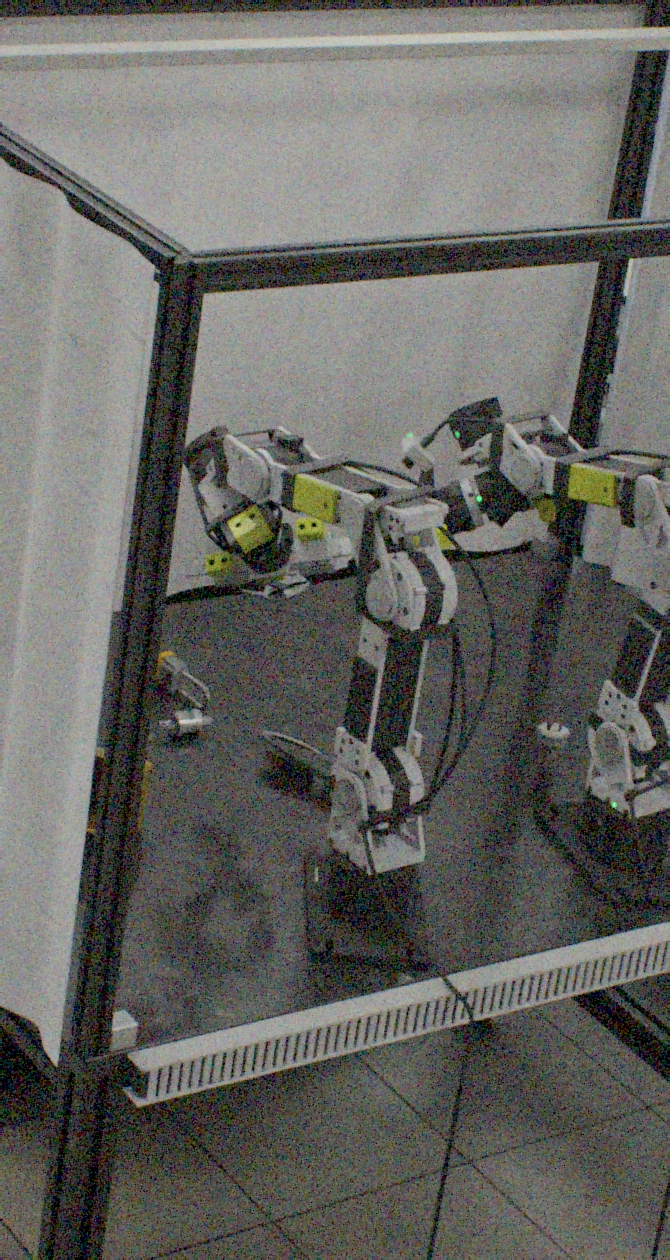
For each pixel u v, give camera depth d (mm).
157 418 2626
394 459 4003
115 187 3560
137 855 3269
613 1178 4158
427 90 3759
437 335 3942
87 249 2639
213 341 3739
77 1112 2948
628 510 3254
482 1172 4126
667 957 3291
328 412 3874
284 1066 3019
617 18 3877
